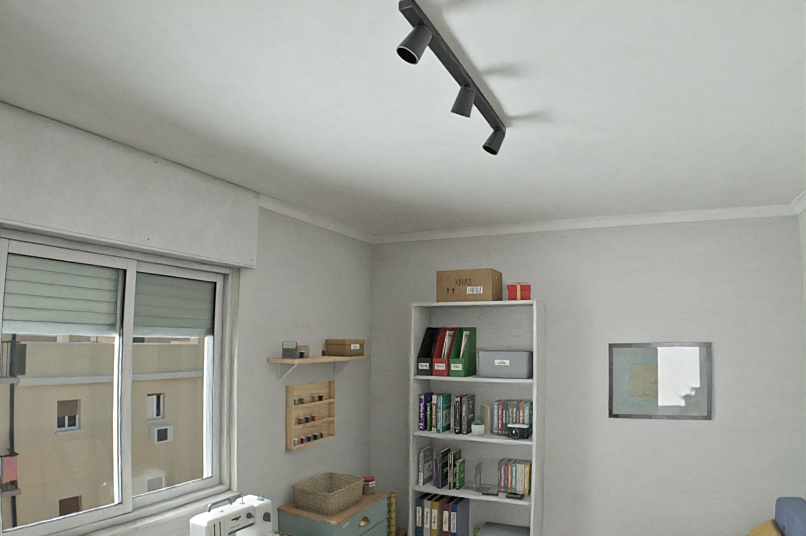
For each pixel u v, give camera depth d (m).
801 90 1.259
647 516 2.675
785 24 0.972
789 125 1.501
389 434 3.483
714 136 1.660
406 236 3.566
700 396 2.622
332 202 2.744
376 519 2.803
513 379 2.855
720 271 2.655
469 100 1.337
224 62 1.266
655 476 2.688
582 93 1.423
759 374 2.498
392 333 3.558
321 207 2.854
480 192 2.518
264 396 2.578
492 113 1.544
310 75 1.355
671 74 1.266
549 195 2.538
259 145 1.885
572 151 1.905
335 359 2.850
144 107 1.509
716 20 1.001
